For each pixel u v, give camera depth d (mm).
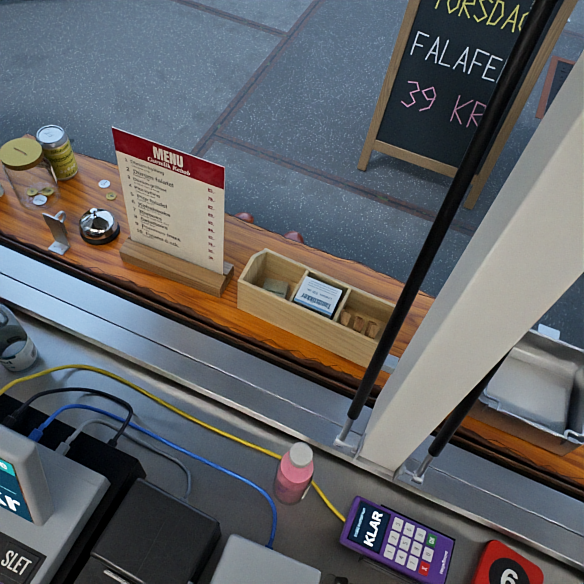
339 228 2453
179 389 1016
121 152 935
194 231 1018
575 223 385
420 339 672
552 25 2036
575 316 2288
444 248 2437
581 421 953
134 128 2703
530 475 942
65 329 1030
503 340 520
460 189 589
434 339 566
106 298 1054
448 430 795
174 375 979
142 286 1100
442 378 619
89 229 1122
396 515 864
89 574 736
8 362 954
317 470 954
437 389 643
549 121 416
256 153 2678
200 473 935
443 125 2402
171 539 748
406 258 2388
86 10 3227
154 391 1010
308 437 936
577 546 874
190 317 1085
